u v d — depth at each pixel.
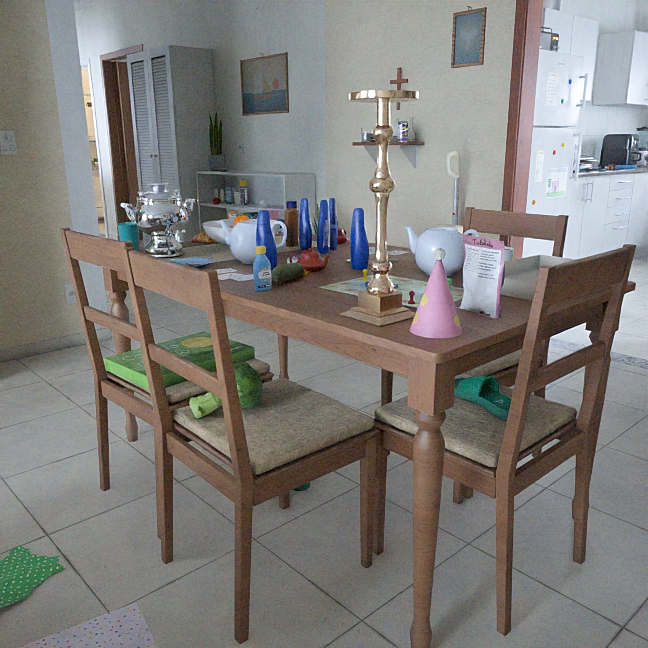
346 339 1.406
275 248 1.867
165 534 1.725
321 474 1.531
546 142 4.244
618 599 1.599
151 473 2.235
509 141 3.524
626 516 1.954
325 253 2.218
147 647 1.459
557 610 1.564
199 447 2.424
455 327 1.256
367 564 1.722
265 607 1.582
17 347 3.439
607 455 2.335
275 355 3.477
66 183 3.446
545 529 1.892
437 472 1.280
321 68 4.526
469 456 1.460
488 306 1.388
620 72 5.705
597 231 5.400
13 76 3.164
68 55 3.319
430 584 1.370
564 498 2.055
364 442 1.611
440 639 1.475
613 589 1.635
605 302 1.714
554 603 1.588
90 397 2.917
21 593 1.635
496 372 2.024
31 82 3.225
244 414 1.641
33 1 3.156
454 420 1.595
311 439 1.500
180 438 1.620
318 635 1.491
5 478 2.210
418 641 1.405
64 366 3.332
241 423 1.327
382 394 2.284
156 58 5.852
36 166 3.324
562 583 1.659
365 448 1.620
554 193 4.455
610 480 2.162
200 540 1.853
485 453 1.430
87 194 3.536
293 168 4.975
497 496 1.416
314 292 1.638
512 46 3.413
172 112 5.336
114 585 1.666
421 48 3.854
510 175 3.560
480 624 1.520
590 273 1.357
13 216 3.297
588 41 5.090
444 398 1.236
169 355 1.480
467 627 1.511
